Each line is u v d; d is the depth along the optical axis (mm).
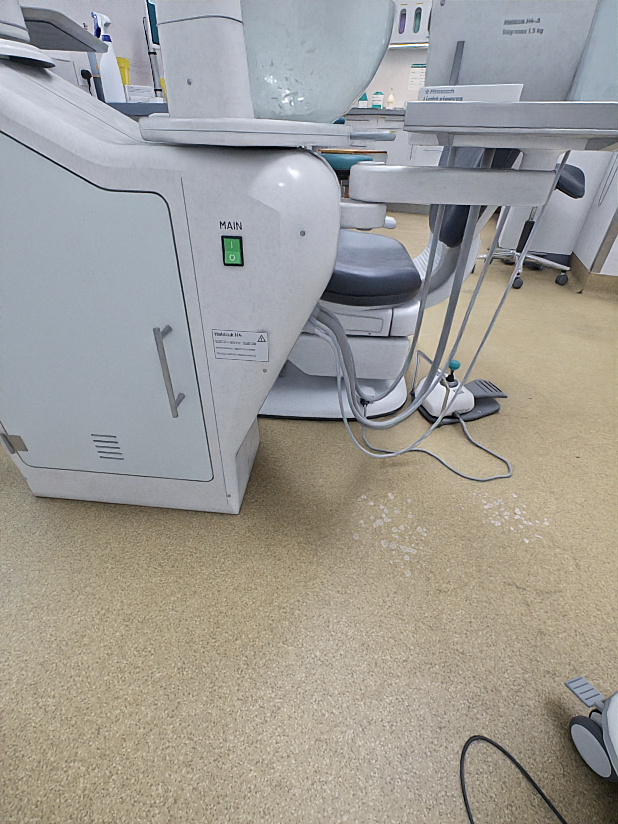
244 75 378
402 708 536
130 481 769
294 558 723
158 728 512
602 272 1974
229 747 498
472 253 957
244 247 485
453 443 1011
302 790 467
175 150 439
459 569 713
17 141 442
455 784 474
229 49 359
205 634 610
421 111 347
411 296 922
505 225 2455
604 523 808
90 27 1783
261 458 946
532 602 665
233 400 627
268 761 488
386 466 933
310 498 845
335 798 462
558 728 522
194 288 522
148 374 613
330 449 979
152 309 546
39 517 786
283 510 816
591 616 648
